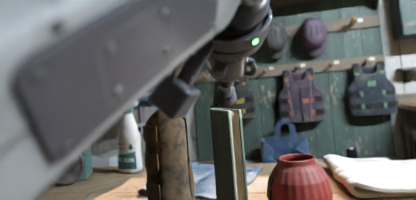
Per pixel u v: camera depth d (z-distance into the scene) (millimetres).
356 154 2127
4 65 68
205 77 2641
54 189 874
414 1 2112
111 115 113
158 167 594
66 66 84
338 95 2394
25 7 74
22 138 81
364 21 2363
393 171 715
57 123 89
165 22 121
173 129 604
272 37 2338
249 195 695
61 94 86
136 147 999
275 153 2389
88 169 994
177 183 598
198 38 153
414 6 2110
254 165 972
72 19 81
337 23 2410
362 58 2350
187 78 220
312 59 2458
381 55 2319
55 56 79
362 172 725
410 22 2110
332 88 2408
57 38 79
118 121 2867
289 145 2368
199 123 2655
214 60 271
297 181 600
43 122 84
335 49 2421
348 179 648
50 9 76
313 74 2352
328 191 611
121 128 1014
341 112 2382
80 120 98
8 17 70
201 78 2655
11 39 68
